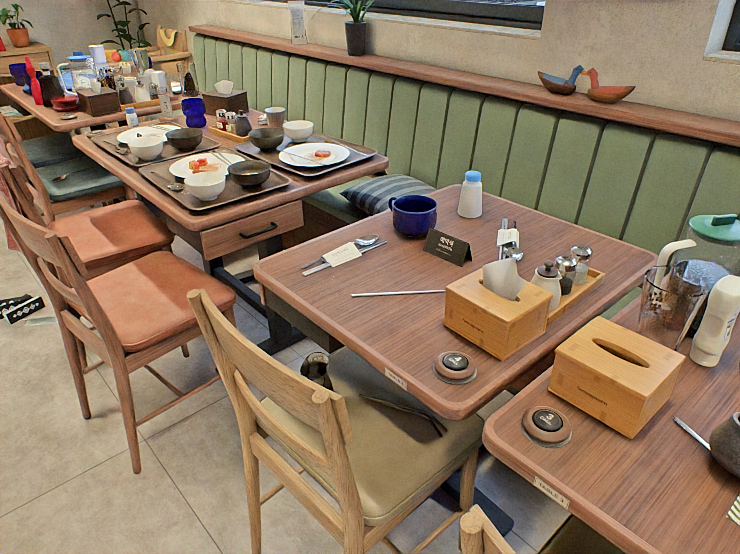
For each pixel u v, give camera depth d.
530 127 1.758
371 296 1.064
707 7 1.383
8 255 2.732
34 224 1.218
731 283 0.824
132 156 1.784
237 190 1.525
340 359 1.321
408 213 1.223
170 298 1.559
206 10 3.281
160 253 1.792
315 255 1.208
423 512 1.471
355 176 1.660
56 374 1.965
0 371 1.982
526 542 1.394
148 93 2.359
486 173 1.926
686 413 0.792
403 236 1.281
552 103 1.661
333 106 2.463
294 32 2.566
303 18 2.536
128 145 1.711
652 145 1.514
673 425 0.772
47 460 1.635
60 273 1.754
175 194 1.495
